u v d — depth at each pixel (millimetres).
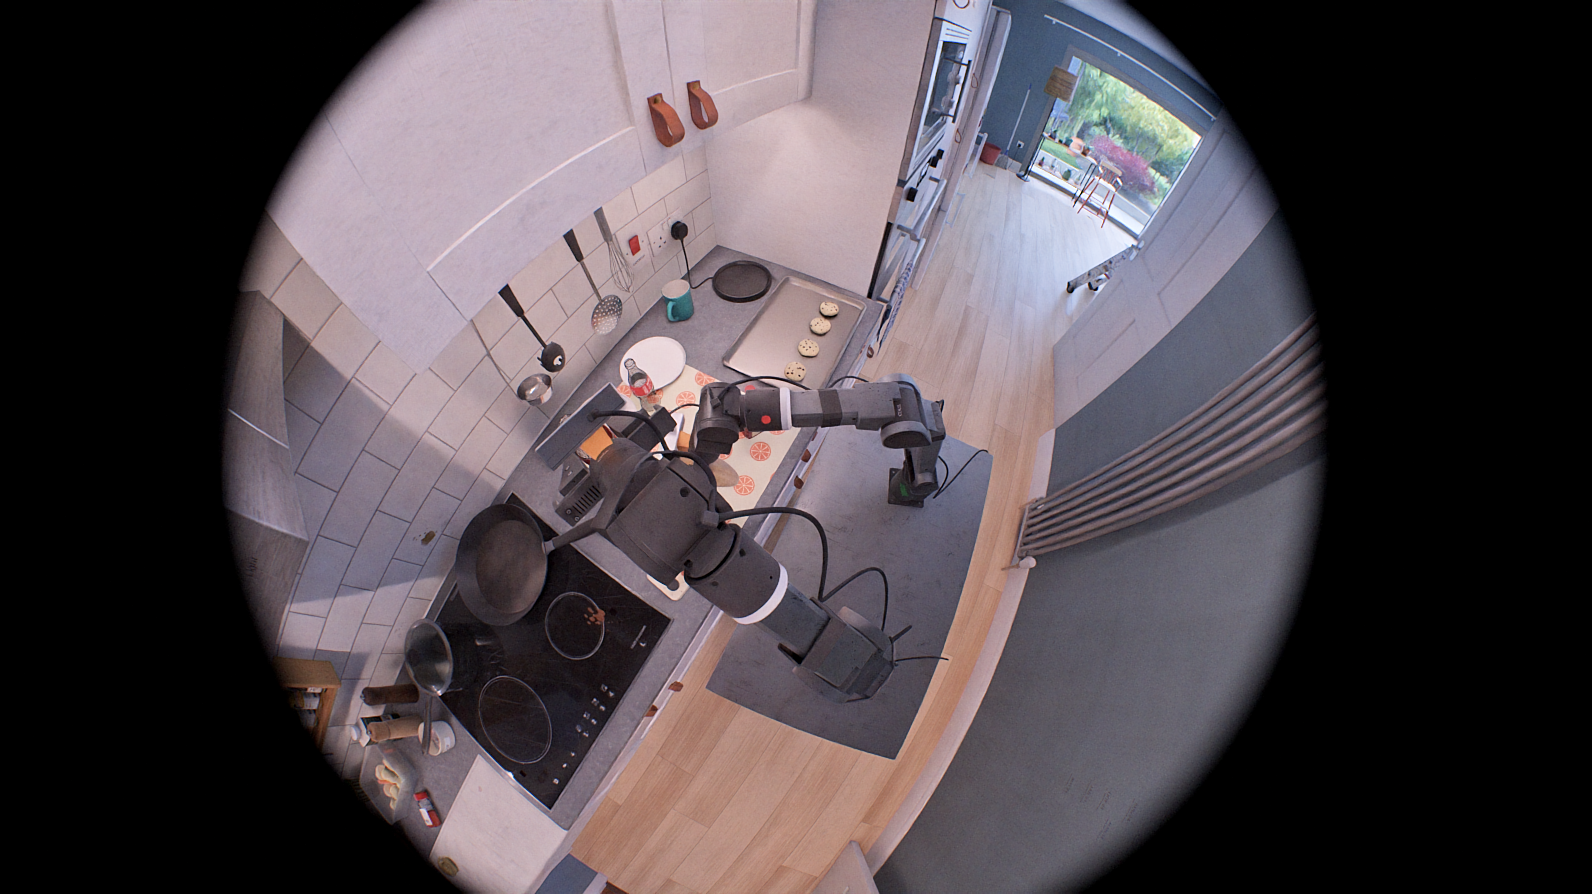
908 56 443
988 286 2436
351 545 391
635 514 217
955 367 2065
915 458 644
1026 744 757
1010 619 1305
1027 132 3186
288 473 97
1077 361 1800
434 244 218
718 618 1275
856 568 756
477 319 543
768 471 803
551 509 754
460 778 423
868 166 704
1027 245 2783
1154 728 383
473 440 644
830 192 813
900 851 806
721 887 827
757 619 247
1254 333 458
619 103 300
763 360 937
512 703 541
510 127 216
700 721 1248
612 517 248
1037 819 487
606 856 863
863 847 940
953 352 2117
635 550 206
